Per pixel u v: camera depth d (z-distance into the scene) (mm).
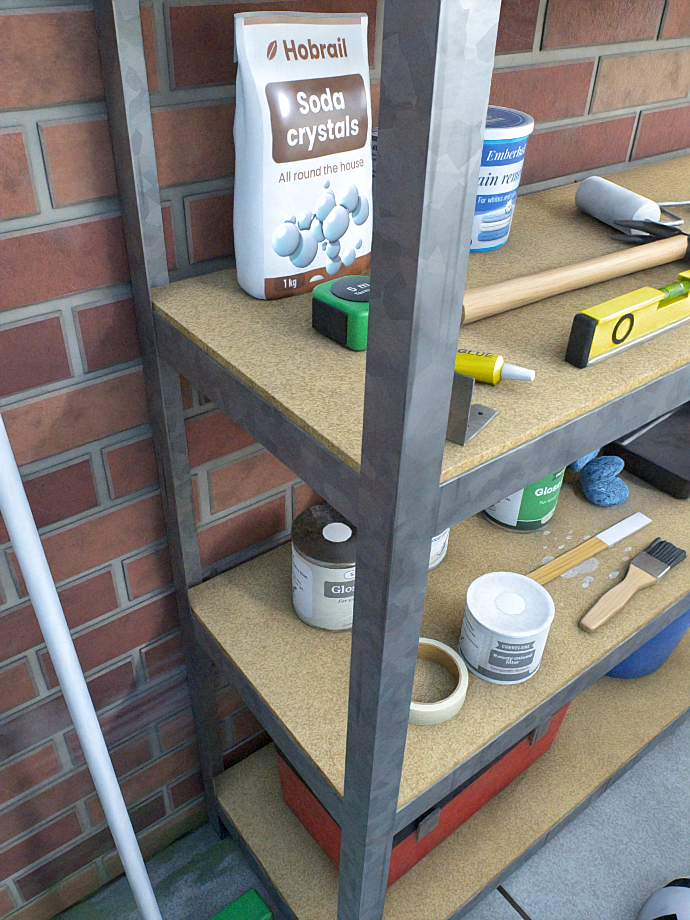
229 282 698
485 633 776
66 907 1095
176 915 1099
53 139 583
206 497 872
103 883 1130
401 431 423
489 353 557
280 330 623
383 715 580
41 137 579
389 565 484
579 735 1218
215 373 602
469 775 770
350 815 692
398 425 424
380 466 453
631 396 576
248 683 812
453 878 1034
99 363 702
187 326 625
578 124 943
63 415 704
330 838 1004
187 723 1053
